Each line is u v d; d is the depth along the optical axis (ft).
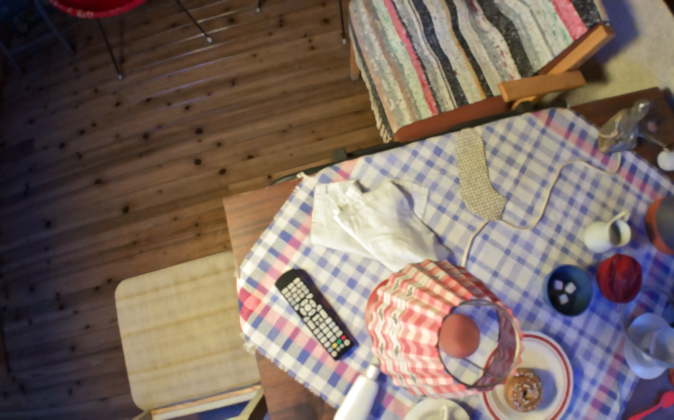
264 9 5.755
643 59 2.984
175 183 5.025
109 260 4.759
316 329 2.167
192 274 3.304
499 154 2.503
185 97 5.362
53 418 4.217
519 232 2.367
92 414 4.252
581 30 2.713
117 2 4.503
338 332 2.167
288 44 5.574
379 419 2.095
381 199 2.348
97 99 5.386
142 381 3.039
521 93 2.858
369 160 2.477
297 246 2.354
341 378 2.155
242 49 5.561
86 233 4.853
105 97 5.391
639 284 1.993
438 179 2.461
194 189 5.000
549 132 2.544
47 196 4.996
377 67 3.682
